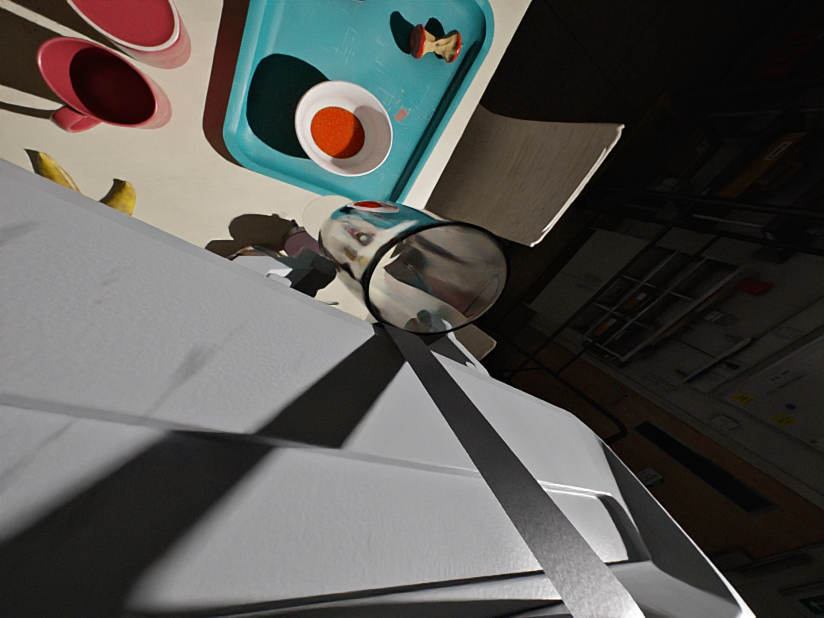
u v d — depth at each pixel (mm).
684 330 1797
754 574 1448
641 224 2044
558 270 2211
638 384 1946
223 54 349
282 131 421
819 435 1360
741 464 1551
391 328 71
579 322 2103
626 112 1472
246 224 493
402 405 51
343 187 511
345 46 385
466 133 838
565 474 71
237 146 400
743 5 1318
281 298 52
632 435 1951
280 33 353
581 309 1188
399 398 52
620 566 55
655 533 74
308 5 347
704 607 51
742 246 1636
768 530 1455
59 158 355
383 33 391
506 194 841
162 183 411
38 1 279
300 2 343
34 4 279
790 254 1482
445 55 420
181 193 427
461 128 526
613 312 1849
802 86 1188
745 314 1599
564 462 75
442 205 966
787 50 1303
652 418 1876
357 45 389
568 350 2360
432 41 397
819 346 1387
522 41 1062
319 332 51
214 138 399
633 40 1226
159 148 384
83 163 366
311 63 383
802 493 1380
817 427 1367
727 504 1575
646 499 84
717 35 1372
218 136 400
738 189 1360
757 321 1561
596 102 1362
